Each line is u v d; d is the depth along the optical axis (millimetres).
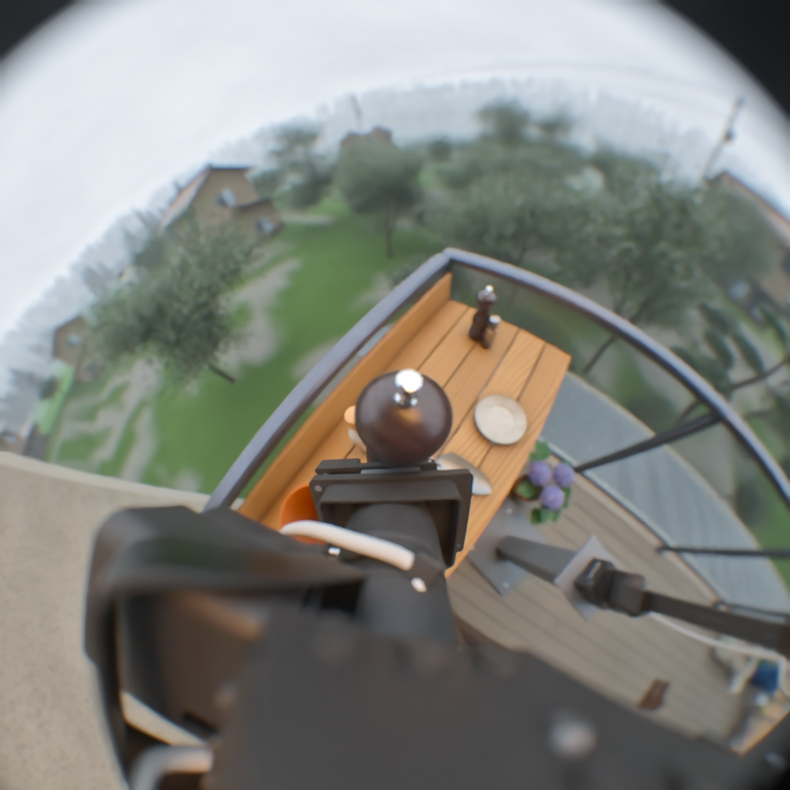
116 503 272
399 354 589
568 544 853
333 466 152
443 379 534
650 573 628
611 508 832
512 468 428
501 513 991
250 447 423
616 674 485
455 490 113
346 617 53
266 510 512
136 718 68
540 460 788
